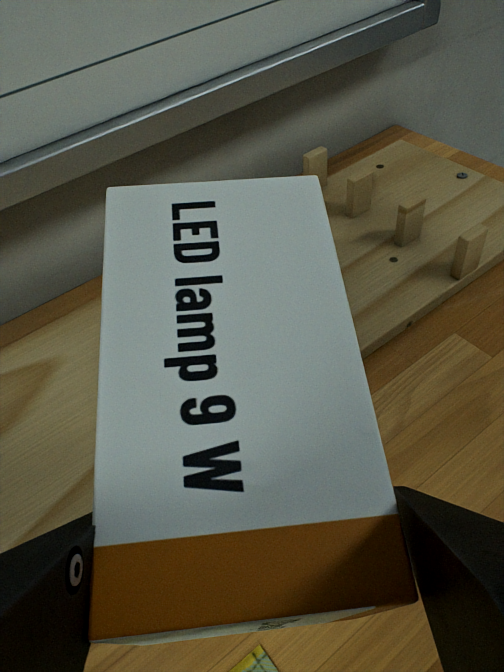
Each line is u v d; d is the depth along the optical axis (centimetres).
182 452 11.8
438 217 40.4
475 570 7.5
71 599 9.5
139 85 32.3
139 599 10.3
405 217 36.5
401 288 35.5
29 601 8.0
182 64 33.3
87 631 10.2
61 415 31.1
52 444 29.7
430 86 53.8
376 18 40.1
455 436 29.0
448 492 26.8
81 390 32.2
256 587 10.5
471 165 47.0
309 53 37.3
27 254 37.2
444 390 31.1
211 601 10.3
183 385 12.7
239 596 10.4
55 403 31.7
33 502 27.4
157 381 12.7
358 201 40.5
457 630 8.3
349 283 36.3
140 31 30.6
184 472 11.6
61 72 29.3
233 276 14.3
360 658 22.3
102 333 13.4
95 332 35.5
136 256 14.6
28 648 7.9
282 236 15.1
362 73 47.2
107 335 13.3
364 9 39.6
